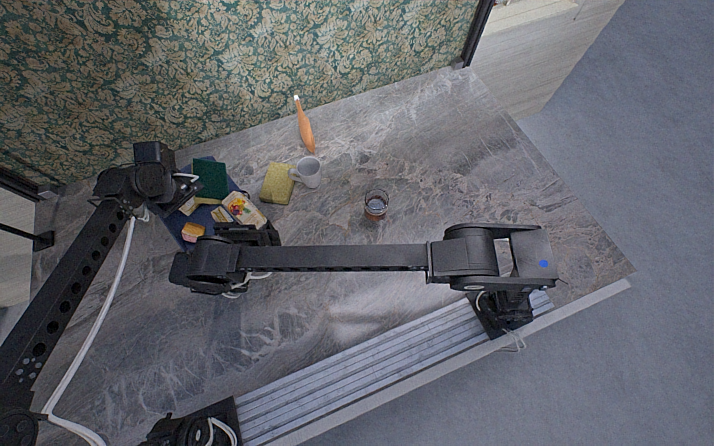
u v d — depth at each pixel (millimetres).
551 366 1558
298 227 1003
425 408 1491
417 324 830
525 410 1479
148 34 785
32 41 708
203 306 901
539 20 1399
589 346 1594
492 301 782
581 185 2004
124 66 828
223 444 693
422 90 1254
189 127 1079
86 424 780
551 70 1856
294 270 444
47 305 362
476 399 1503
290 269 440
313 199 1047
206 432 625
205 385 813
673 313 1655
